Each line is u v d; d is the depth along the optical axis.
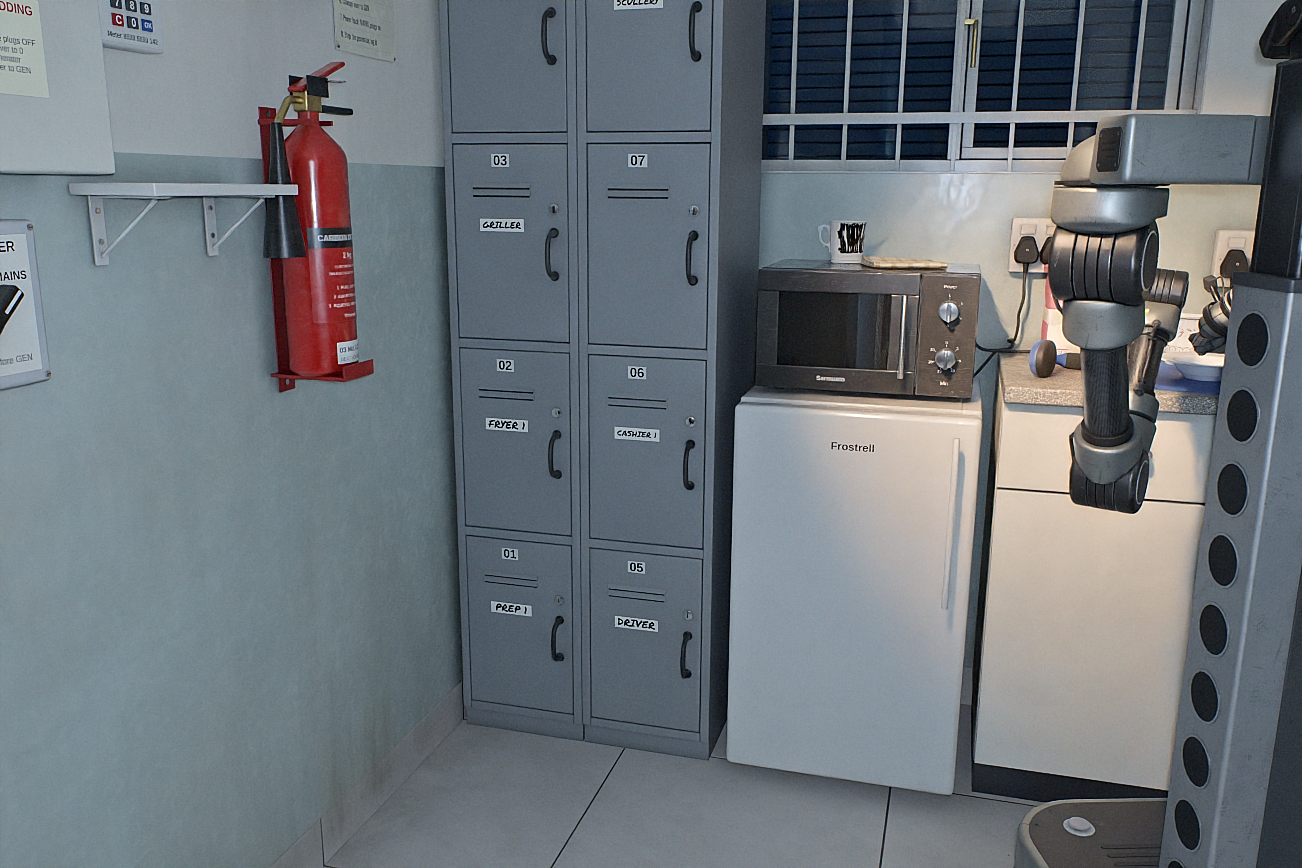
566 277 2.247
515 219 2.250
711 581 2.306
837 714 2.231
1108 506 1.624
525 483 2.378
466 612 2.492
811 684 2.232
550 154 2.199
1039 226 2.365
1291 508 1.262
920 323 2.130
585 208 2.204
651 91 2.115
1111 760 2.134
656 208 2.163
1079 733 2.140
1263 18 2.198
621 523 2.335
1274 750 1.333
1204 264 2.326
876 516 2.117
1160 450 1.984
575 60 2.143
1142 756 2.115
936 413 2.078
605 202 2.189
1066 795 2.242
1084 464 1.606
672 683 2.385
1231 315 1.316
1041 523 2.072
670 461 2.272
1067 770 2.163
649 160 2.146
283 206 1.624
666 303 2.200
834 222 2.347
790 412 2.120
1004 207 2.412
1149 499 2.022
